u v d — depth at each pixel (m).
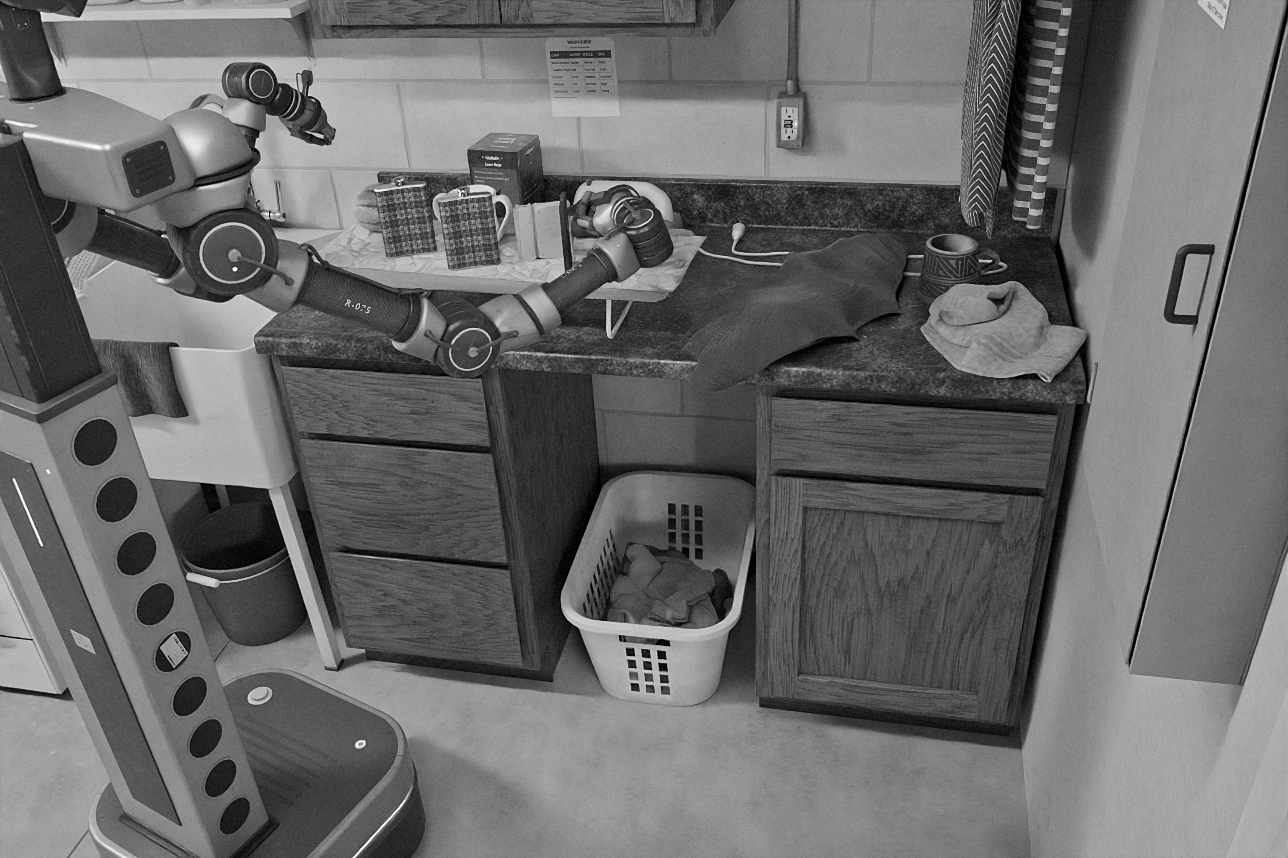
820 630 2.190
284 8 2.163
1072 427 1.994
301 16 2.391
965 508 1.959
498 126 2.435
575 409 2.601
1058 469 1.901
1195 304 0.882
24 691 2.606
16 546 1.607
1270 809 0.878
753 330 1.877
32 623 2.442
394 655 2.613
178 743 1.695
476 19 1.989
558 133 2.415
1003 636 2.091
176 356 2.165
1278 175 0.772
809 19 2.180
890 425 1.902
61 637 1.691
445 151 2.493
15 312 1.327
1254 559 0.938
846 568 2.095
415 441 2.166
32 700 2.580
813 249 2.293
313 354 2.071
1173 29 1.012
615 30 1.968
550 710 2.476
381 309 1.556
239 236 1.378
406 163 2.529
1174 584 0.968
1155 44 1.542
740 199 2.383
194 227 1.351
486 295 2.183
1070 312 2.101
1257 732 0.967
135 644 1.580
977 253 2.004
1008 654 2.112
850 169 2.321
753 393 2.658
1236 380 0.858
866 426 1.913
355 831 1.946
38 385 1.375
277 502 2.364
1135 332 1.086
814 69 2.229
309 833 1.910
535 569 2.374
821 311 1.917
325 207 2.633
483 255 2.007
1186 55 0.960
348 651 2.670
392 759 2.043
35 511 1.506
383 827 2.022
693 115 2.331
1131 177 1.642
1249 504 0.912
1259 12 0.769
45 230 1.336
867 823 2.177
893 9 2.138
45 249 1.342
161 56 2.514
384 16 2.021
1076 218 2.105
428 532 2.259
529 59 2.341
